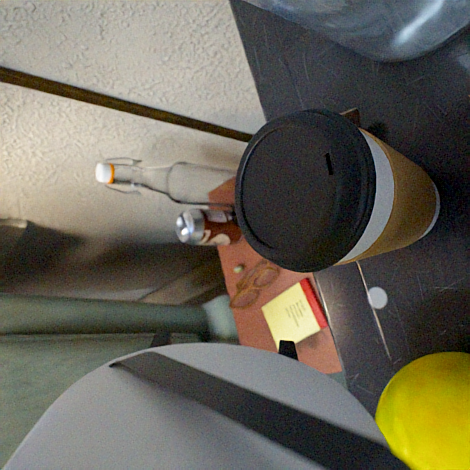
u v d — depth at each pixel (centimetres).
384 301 22.2
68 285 131.7
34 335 58.4
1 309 58.4
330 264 13.9
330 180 12.3
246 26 31.9
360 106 23.6
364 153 12.7
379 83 22.6
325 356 56.4
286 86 28.4
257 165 15.5
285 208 14.2
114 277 136.5
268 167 15.0
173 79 50.1
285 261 14.1
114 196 77.4
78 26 39.5
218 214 66.2
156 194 81.2
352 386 23.8
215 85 53.2
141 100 52.4
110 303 70.3
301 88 27.3
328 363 56.0
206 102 56.3
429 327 20.3
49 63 43.0
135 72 47.4
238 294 65.8
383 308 22.3
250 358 7.1
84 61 43.9
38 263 103.6
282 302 61.9
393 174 14.4
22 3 35.9
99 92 49.1
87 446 5.1
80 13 38.2
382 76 22.5
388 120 22.2
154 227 99.3
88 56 43.4
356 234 13.0
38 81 43.9
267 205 15.0
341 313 24.5
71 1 36.8
